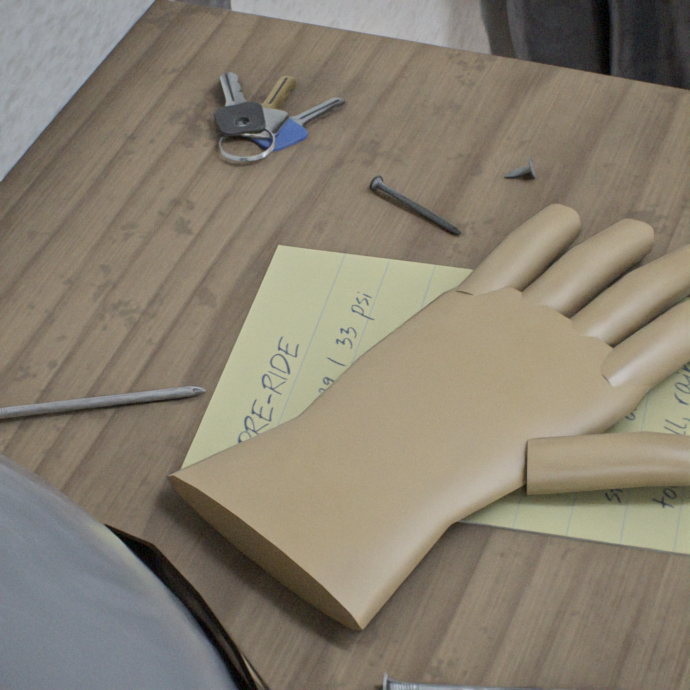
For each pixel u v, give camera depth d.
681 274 0.735
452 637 0.629
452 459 0.666
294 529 0.643
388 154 0.838
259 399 0.720
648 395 0.711
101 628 0.345
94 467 0.698
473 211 0.804
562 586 0.643
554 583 0.645
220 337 0.750
